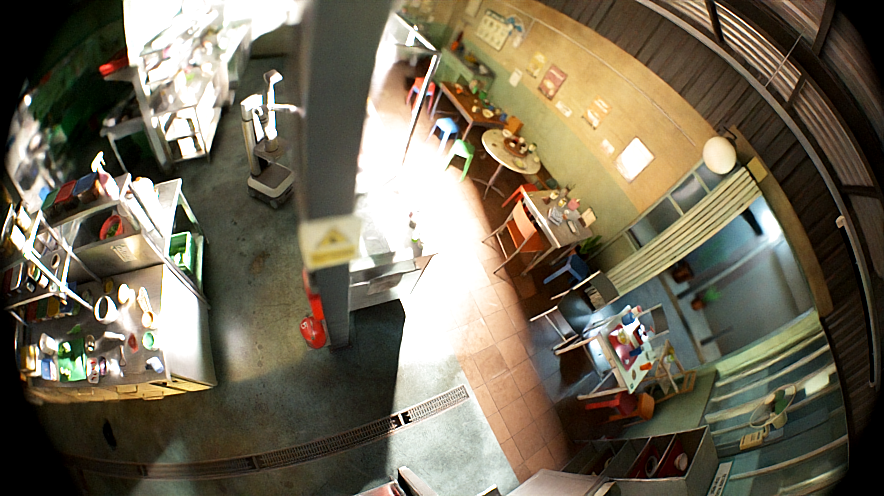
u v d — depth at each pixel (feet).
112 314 2.066
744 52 3.703
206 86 6.123
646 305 12.628
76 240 1.997
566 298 8.563
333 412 5.521
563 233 8.845
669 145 7.648
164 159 5.994
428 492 3.420
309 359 6.044
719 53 2.589
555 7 9.899
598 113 9.897
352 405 5.814
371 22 1.021
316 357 6.151
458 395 7.227
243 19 9.860
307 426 5.046
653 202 8.732
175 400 3.628
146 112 4.258
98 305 1.857
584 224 9.485
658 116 7.702
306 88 1.172
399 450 5.531
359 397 6.003
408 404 6.353
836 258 2.295
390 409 6.109
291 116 1.437
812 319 3.072
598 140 10.270
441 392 6.854
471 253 10.081
